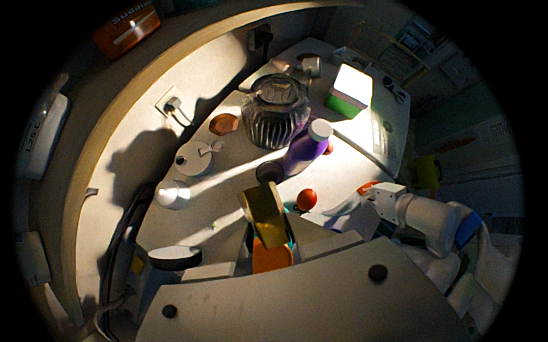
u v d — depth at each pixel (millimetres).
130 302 536
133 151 349
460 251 629
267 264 193
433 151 1295
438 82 736
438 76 643
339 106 458
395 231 1527
